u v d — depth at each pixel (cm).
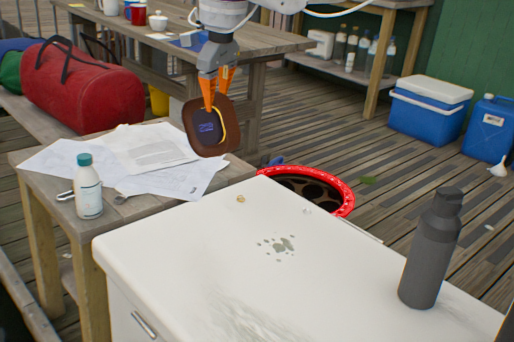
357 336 81.7
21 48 228.3
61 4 270.4
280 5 74.4
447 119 302.3
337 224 112.7
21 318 287.6
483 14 311.7
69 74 171.9
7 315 288.9
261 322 82.8
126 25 226.0
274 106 359.3
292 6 75.8
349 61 364.9
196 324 81.2
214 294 88.1
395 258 102.5
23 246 188.1
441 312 88.7
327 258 100.6
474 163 294.7
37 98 189.3
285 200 120.7
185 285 89.7
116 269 93.7
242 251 100.4
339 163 278.8
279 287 91.3
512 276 196.0
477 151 298.0
